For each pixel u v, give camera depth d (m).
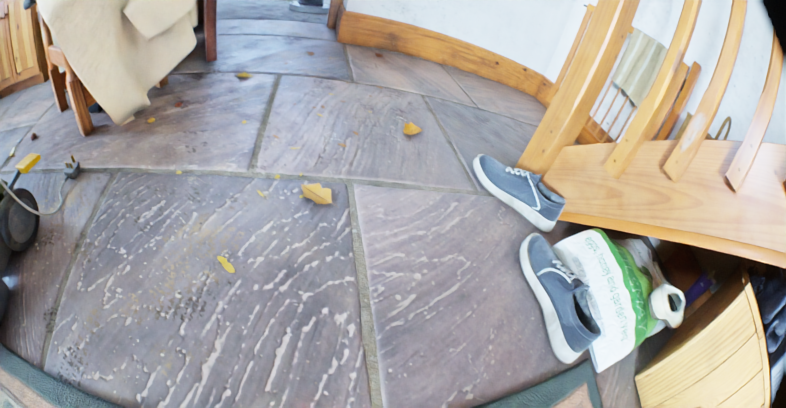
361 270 0.506
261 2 2.077
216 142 0.649
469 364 0.418
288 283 0.455
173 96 0.767
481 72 1.597
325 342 0.404
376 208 0.614
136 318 0.339
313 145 0.713
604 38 0.452
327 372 0.374
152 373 0.296
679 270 0.672
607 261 0.499
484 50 1.489
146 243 0.429
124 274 0.377
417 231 0.595
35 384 0.169
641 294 0.419
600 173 0.568
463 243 0.599
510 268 0.579
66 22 0.281
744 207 0.138
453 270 0.545
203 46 1.113
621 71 0.919
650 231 0.406
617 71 0.944
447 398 0.374
